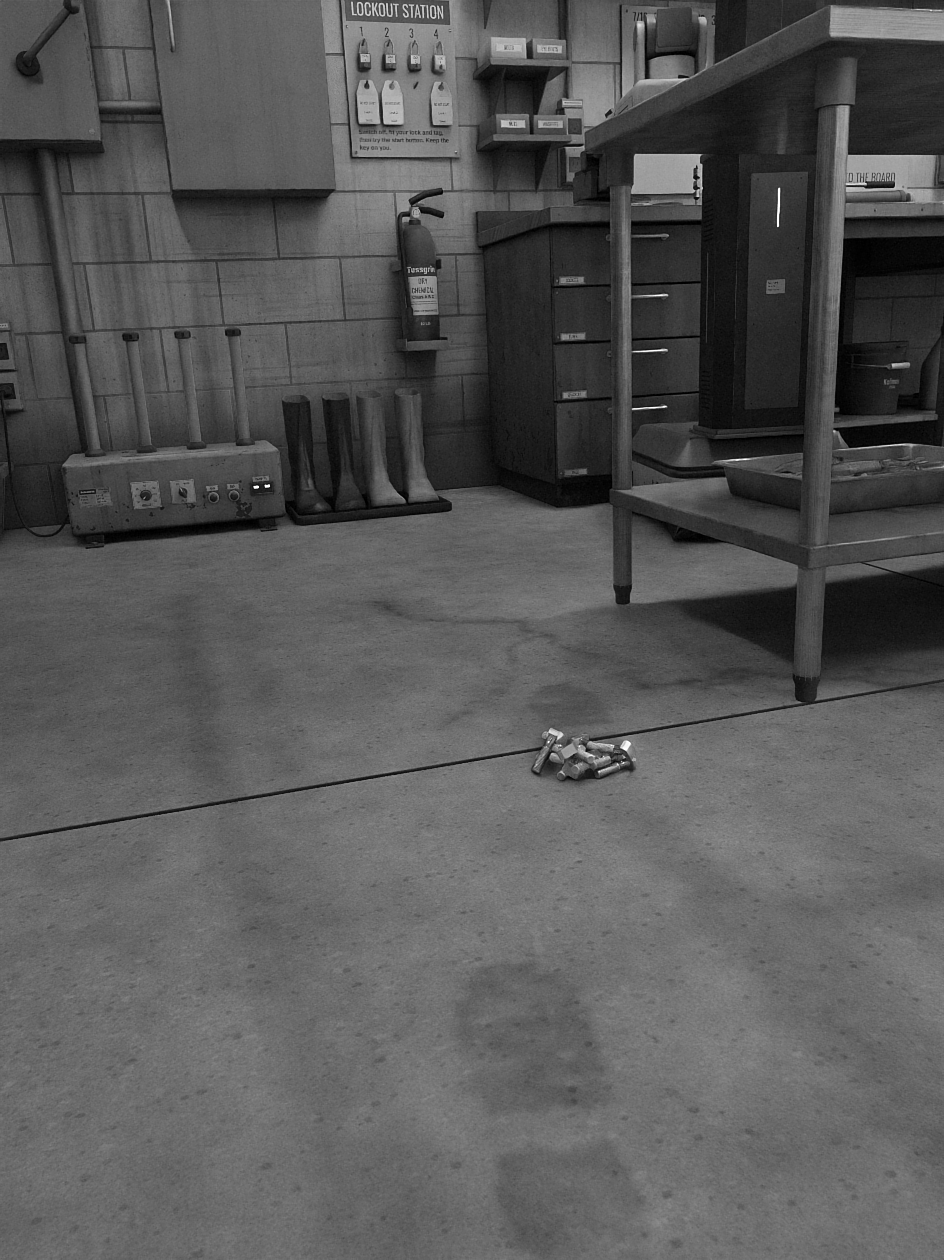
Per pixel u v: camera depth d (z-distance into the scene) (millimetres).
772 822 1106
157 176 3146
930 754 1258
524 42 3194
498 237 3277
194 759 1354
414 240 3295
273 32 2991
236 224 3249
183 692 1624
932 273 3910
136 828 1165
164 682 1678
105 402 3270
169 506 2963
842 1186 636
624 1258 594
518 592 2156
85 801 1242
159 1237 624
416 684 1608
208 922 965
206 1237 622
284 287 3342
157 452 3071
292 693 1594
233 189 3069
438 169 3391
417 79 3289
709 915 937
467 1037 789
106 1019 831
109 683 1687
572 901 971
